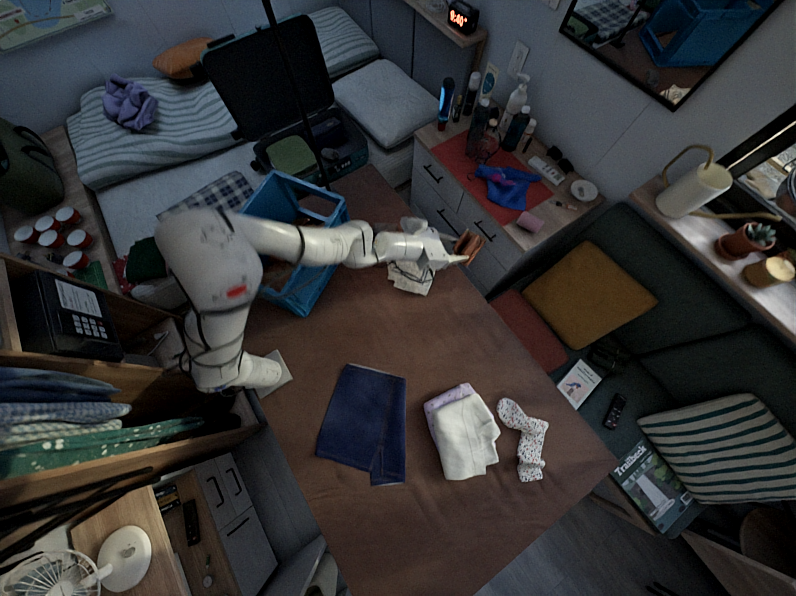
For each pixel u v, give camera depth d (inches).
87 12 50.29
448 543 29.91
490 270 51.07
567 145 42.97
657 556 52.82
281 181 36.72
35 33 48.88
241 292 13.12
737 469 36.07
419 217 65.31
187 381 49.24
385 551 29.77
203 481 45.88
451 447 31.55
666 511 40.39
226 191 53.65
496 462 31.86
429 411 33.37
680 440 39.58
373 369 36.03
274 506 56.62
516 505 30.95
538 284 48.72
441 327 37.77
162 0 54.66
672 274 37.11
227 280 11.76
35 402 26.16
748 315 34.20
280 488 57.66
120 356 35.59
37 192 49.84
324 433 33.58
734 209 31.41
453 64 50.32
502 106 49.01
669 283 37.81
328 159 56.53
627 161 37.19
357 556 29.66
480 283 57.17
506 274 48.68
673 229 32.41
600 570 52.30
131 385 40.13
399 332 37.64
